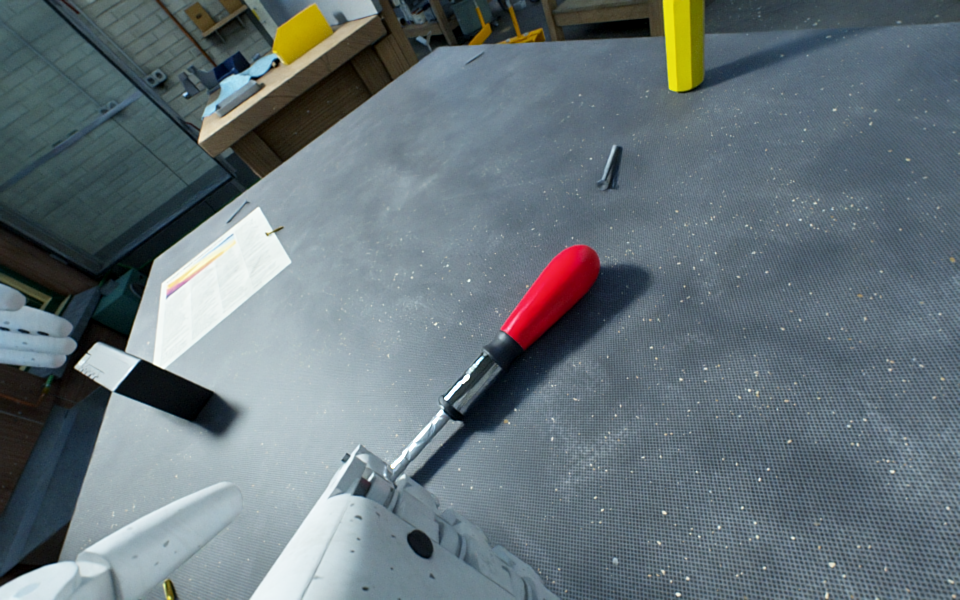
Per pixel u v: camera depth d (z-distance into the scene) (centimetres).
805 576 13.2
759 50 33.1
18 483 160.9
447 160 46.6
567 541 16.8
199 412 35.7
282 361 35.0
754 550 14.1
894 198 20.0
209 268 59.5
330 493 7.4
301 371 32.9
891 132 22.5
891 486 13.6
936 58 24.5
